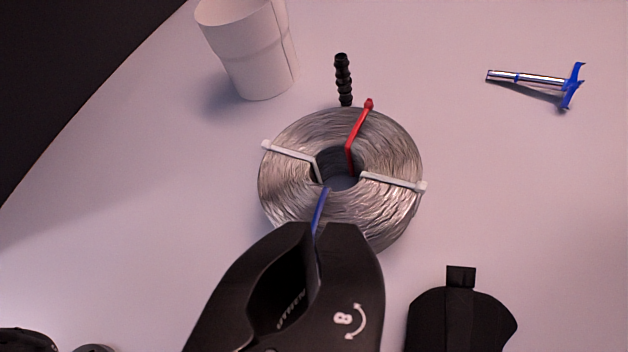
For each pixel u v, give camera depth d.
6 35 0.302
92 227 0.328
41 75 0.356
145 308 0.276
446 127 0.265
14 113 0.354
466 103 0.268
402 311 0.224
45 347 0.188
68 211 0.349
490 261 0.220
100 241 0.318
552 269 0.207
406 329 0.220
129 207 0.322
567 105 0.233
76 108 0.419
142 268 0.291
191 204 0.301
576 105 0.242
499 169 0.241
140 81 0.403
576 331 0.190
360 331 0.090
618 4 0.267
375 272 0.109
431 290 0.202
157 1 0.423
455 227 0.235
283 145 0.241
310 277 0.163
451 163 0.252
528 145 0.241
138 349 0.264
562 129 0.238
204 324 0.099
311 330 0.092
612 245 0.200
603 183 0.216
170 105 0.364
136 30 0.425
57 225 0.347
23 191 0.393
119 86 0.414
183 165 0.322
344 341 0.088
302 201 0.221
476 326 0.185
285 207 0.222
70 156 0.387
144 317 0.273
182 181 0.314
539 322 0.198
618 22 0.260
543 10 0.286
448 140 0.260
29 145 0.390
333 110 0.242
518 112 0.253
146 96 0.386
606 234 0.204
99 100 0.416
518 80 0.251
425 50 0.301
